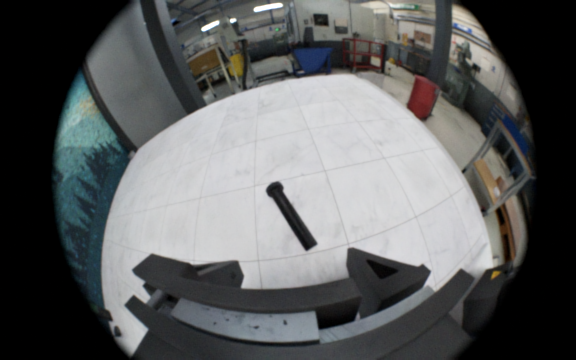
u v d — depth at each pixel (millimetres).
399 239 135
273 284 131
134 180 312
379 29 1594
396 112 280
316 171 210
